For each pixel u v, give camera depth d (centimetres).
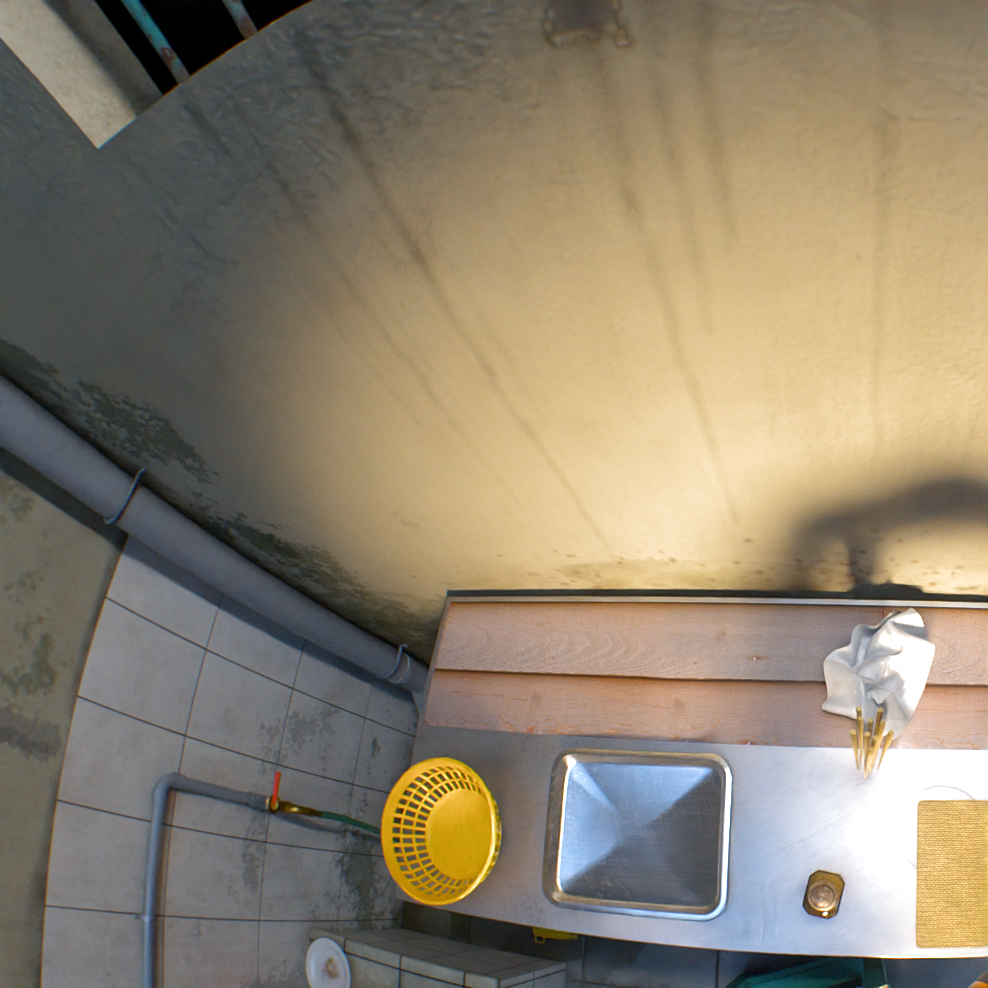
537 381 59.0
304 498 75.7
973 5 25.5
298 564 97.1
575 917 89.4
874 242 44.8
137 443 53.3
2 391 29.0
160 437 53.9
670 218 41.9
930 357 57.4
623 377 59.6
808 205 41.4
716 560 100.0
